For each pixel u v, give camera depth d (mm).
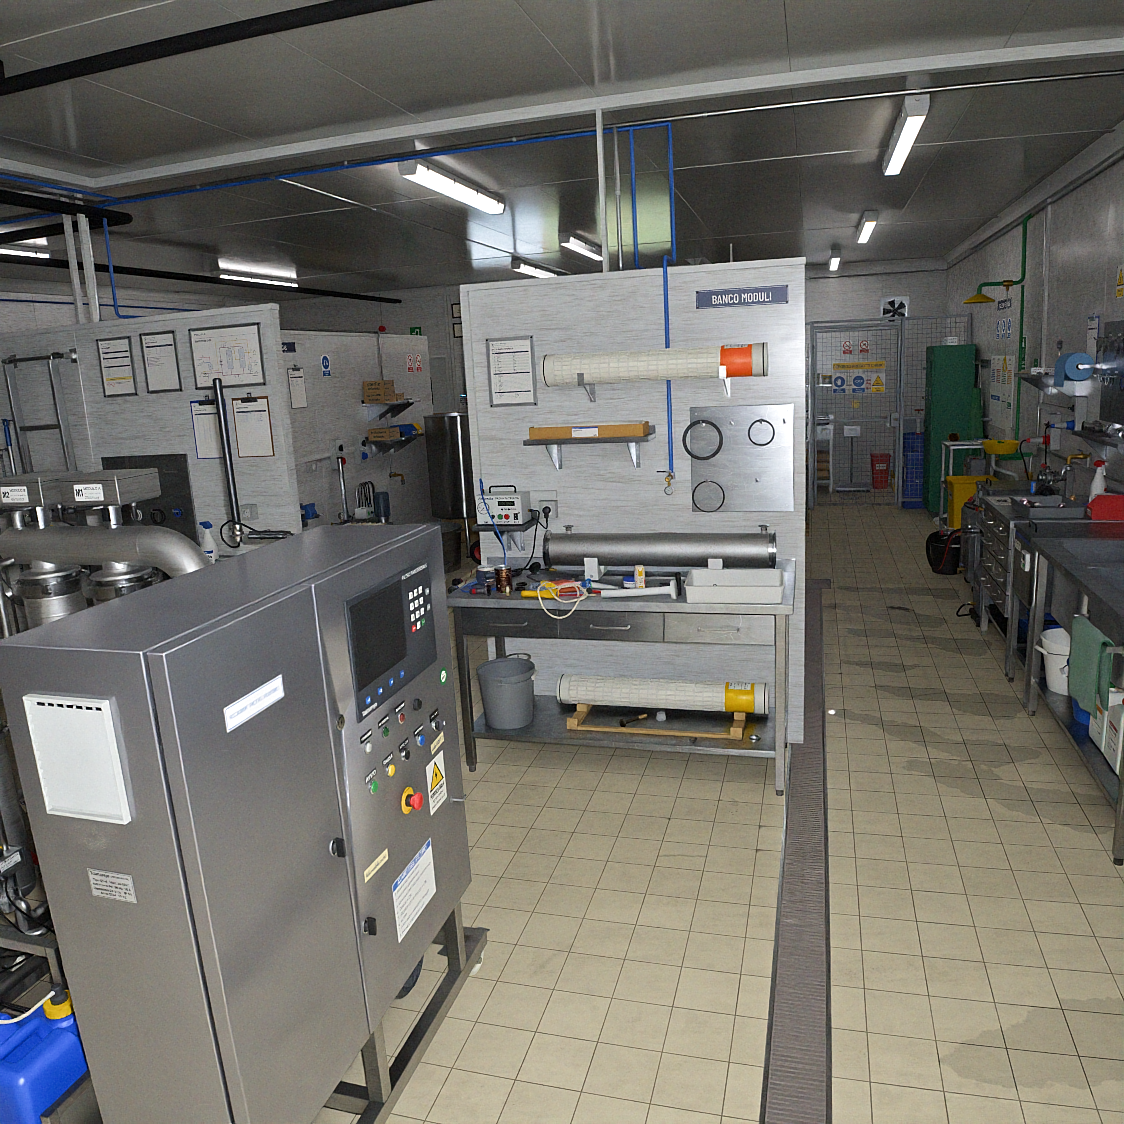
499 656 4412
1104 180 5000
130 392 4756
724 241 8784
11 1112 1662
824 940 2725
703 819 3513
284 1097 1512
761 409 3847
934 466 9308
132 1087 1477
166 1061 1434
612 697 4118
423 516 9102
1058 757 3826
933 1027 2323
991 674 4864
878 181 5992
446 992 2333
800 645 4047
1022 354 7120
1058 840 3177
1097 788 3529
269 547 1995
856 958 2628
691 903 2963
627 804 3671
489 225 7079
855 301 11553
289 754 1539
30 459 4992
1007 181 6119
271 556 1889
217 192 5203
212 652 1338
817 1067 2221
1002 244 7834
